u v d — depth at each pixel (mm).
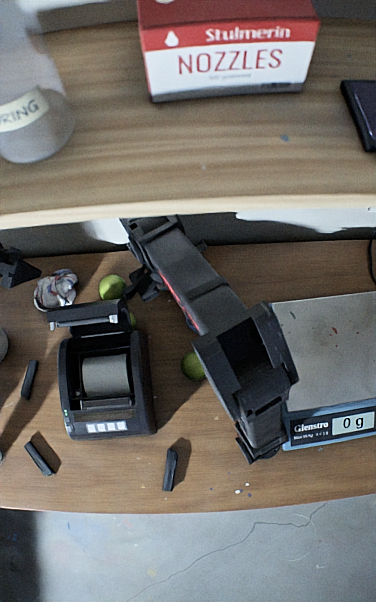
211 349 406
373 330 762
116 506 749
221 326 417
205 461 771
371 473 747
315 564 1454
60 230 834
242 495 748
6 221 317
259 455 673
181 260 507
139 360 696
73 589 1452
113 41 362
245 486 753
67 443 788
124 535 1521
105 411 681
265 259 885
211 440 782
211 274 476
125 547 1505
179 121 328
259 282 871
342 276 869
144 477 765
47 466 765
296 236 919
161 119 329
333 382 737
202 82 315
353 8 356
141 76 345
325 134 320
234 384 425
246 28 263
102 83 344
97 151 322
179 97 330
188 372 776
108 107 335
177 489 756
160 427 793
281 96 333
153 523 1534
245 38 273
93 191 311
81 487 761
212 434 786
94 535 1522
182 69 299
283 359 434
